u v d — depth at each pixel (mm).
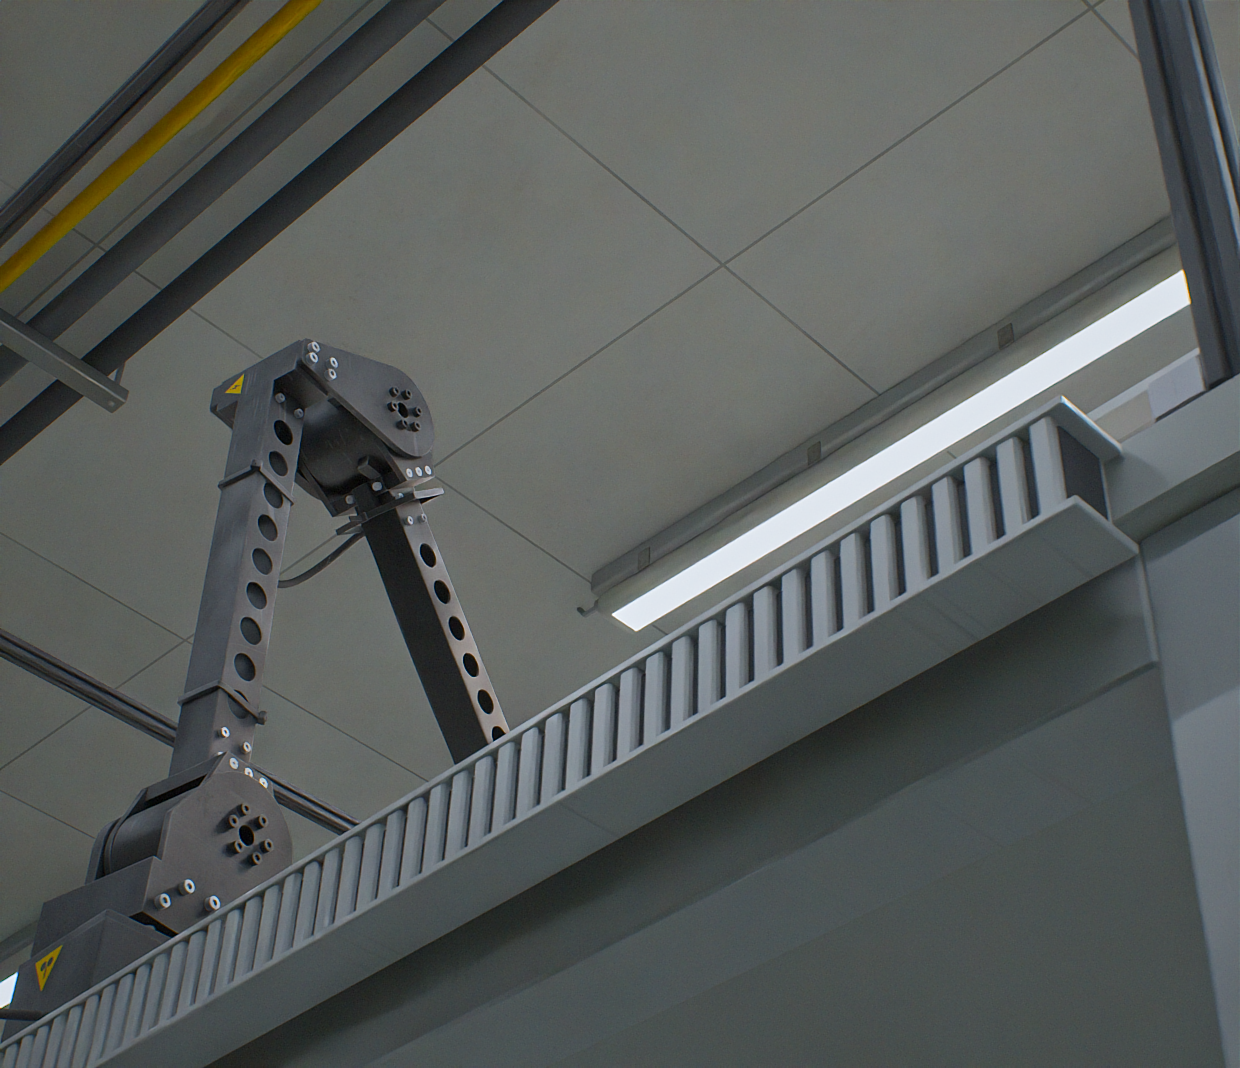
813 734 710
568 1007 769
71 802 3909
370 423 1447
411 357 3054
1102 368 3033
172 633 3535
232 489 1366
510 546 3351
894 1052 882
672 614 3464
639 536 3325
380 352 3048
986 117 2715
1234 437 621
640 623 3348
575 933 752
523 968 765
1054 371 2922
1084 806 667
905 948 821
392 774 3816
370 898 788
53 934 1132
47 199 1832
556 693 3627
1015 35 2623
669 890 725
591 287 2946
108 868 1188
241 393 1427
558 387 3090
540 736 760
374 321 3004
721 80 2684
